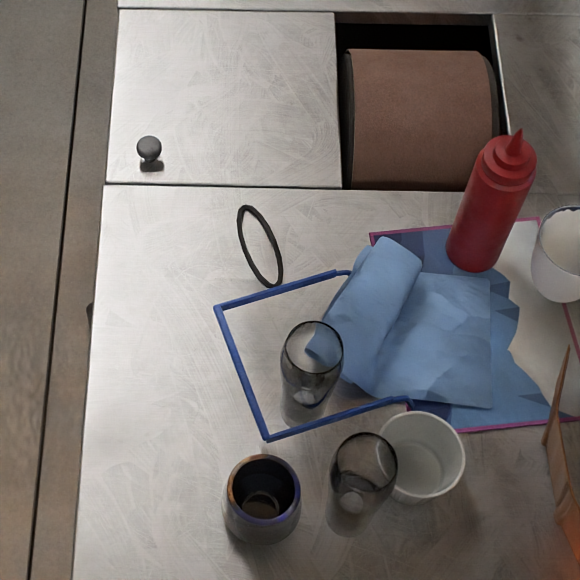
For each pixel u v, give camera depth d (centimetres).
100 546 103.8
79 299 216.6
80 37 249.2
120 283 117.5
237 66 131.6
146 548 103.7
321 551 103.4
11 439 202.6
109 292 117.0
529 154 103.0
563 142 125.7
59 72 244.1
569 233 113.6
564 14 135.1
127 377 112.2
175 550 103.6
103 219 121.4
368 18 136.7
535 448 108.0
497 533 104.0
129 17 135.5
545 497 105.6
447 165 126.4
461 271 117.4
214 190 123.1
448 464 104.8
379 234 119.7
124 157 125.4
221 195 122.7
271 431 109.2
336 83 130.2
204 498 106.0
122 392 111.4
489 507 105.2
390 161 126.4
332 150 125.5
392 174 127.0
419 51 132.9
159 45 133.3
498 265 117.7
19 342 212.2
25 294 217.2
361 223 120.8
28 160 232.8
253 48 132.9
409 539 103.8
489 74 128.9
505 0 136.2
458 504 105.4
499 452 107.9
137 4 136.5
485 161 103.8
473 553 103.1
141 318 115.4
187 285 117.3
